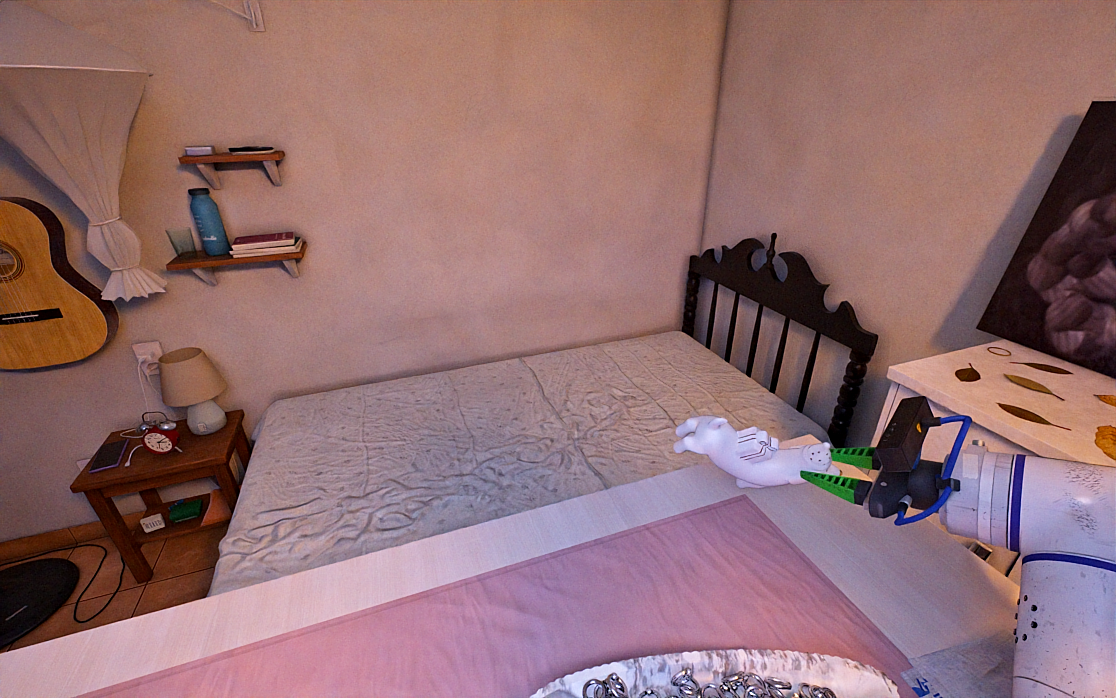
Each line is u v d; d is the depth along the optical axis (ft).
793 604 2.155
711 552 2.410
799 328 6.080
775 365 6.292
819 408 5.994
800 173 5.676
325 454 5.212
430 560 2.388
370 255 6.057
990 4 3.752
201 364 5.447
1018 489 1.564
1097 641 1.284
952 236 4.274
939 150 4.257
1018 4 3.597
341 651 1.989
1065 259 3.314
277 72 4.999
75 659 1.974
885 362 5.069
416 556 2.411
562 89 6.018
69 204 4.870
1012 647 1.953
